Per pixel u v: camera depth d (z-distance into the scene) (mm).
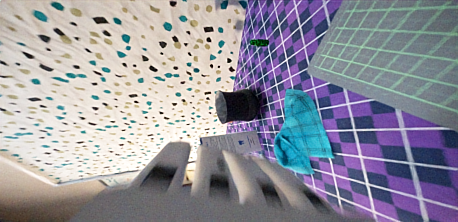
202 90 704
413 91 179
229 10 498
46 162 784
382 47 199
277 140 437
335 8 247
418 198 192
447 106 158
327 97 286
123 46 496
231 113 466
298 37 326
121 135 780
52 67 488
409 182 198
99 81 557
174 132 868
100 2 408
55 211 1619
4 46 423
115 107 653
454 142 160
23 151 698
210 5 475
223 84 709
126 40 486
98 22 437
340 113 268
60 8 397
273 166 92
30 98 539
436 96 164
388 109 206
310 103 322
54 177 888
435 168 175
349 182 273
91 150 804
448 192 169
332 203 314
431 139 174
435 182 177
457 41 147
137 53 521
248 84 582
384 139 215
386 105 207
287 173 85
